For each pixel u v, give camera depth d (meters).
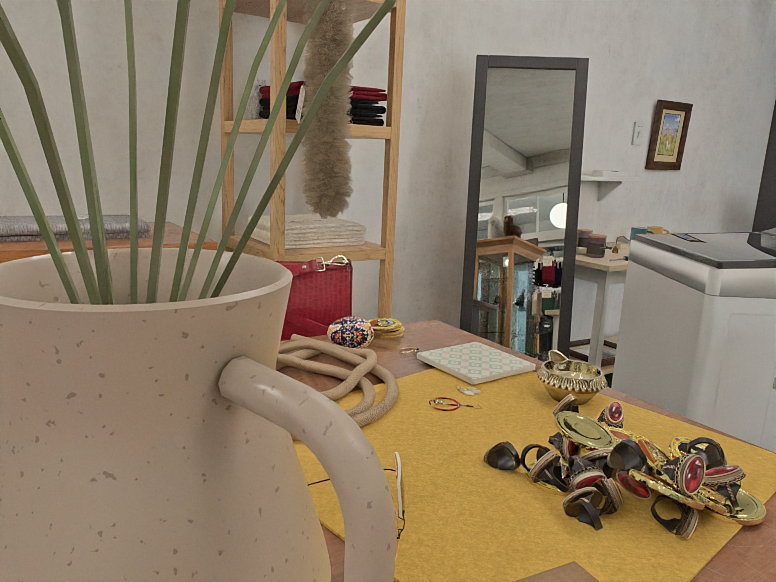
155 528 0.176
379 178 2.398
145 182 1.923
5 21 0.122
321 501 0.431
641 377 2.078
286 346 0.721
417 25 2.352
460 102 2.541
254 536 0.194
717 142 3.656
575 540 0.400
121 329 0.163
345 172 1.616
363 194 2.373
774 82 3.869
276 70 1.570
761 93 3.812
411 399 0.618
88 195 0.175
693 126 3.489
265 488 0.200
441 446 0.521
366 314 2.497
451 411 0.593
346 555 0.161
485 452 0.514
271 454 0.206
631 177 3.002
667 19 3.168
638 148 3.255
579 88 2.306
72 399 0.169
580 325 3.292
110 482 0.174
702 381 1.724
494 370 0.686
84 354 0.164
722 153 3.711
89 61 1.773
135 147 0.226
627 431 0.523
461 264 2.729
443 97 2.489
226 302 0.175
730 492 0.430
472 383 0.660
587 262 2.683
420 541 0.392
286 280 0.205
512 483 0.467
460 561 0.374
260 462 0.200
